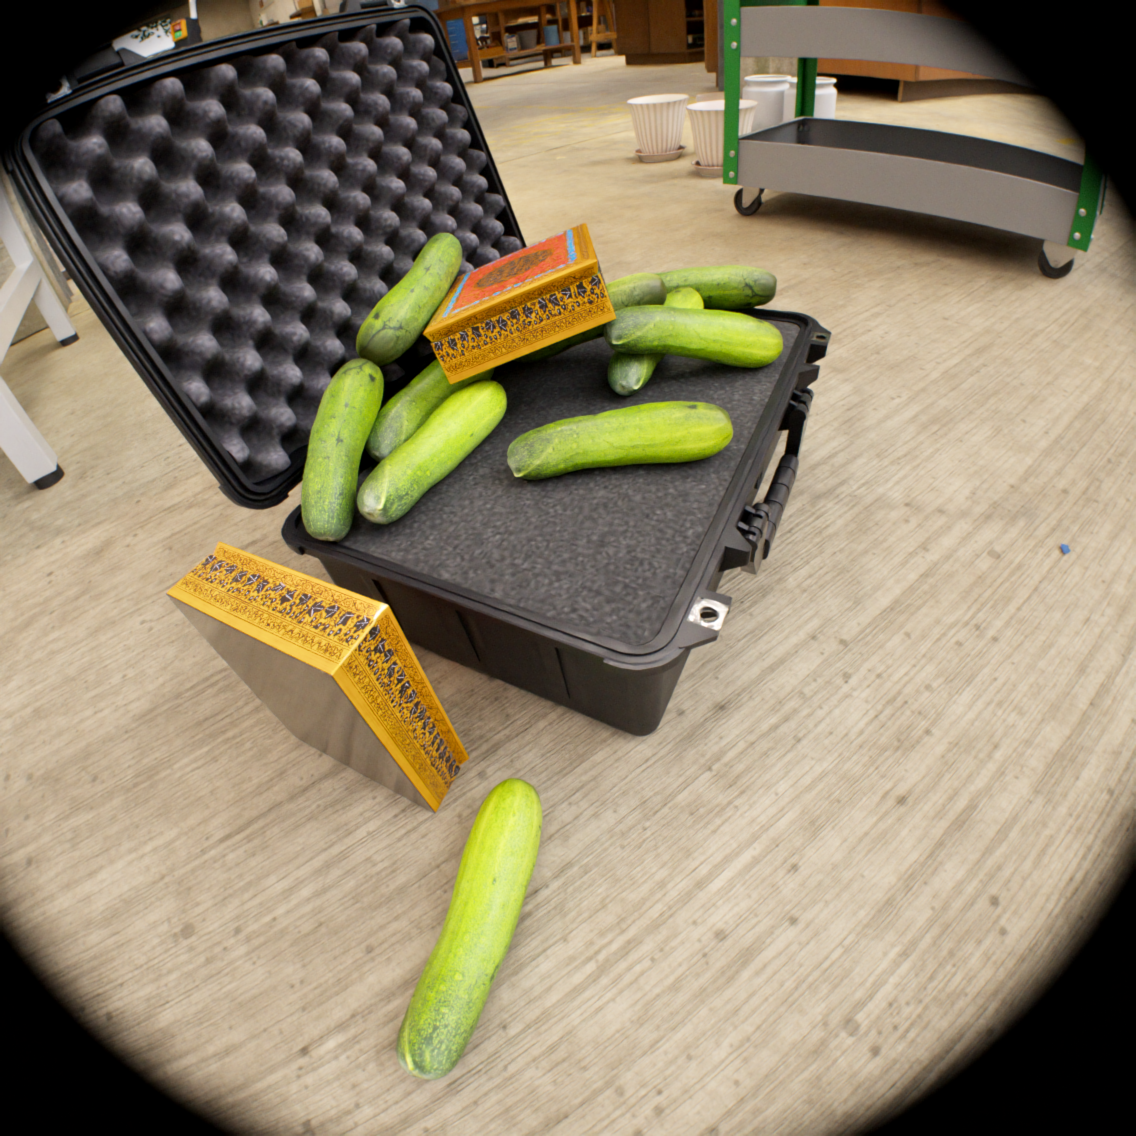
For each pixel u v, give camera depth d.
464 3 4.984
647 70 4.308
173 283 0.374
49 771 0.455
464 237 0.606
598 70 4.832
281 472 0.461
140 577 0.626
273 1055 0.298
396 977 0.326
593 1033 0.294
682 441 0.416
